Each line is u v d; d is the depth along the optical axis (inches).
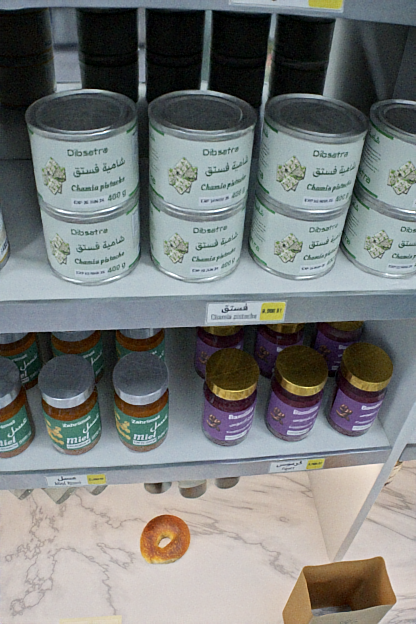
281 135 17.81
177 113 18.04
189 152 17.05
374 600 32.76
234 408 26.04
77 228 18.34
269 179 19.17
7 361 25.58
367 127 18.06
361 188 20.54
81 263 19.34
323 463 28.48
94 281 19.94
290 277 20.98
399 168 18.67
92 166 16.90
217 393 25.59
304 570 31.58
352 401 27.18
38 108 17.89
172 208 18.64
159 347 29.30
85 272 19.60
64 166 16.81
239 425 26.91
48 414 25.24
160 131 17.21
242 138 17.33
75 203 17.69
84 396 24.74
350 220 21.74
